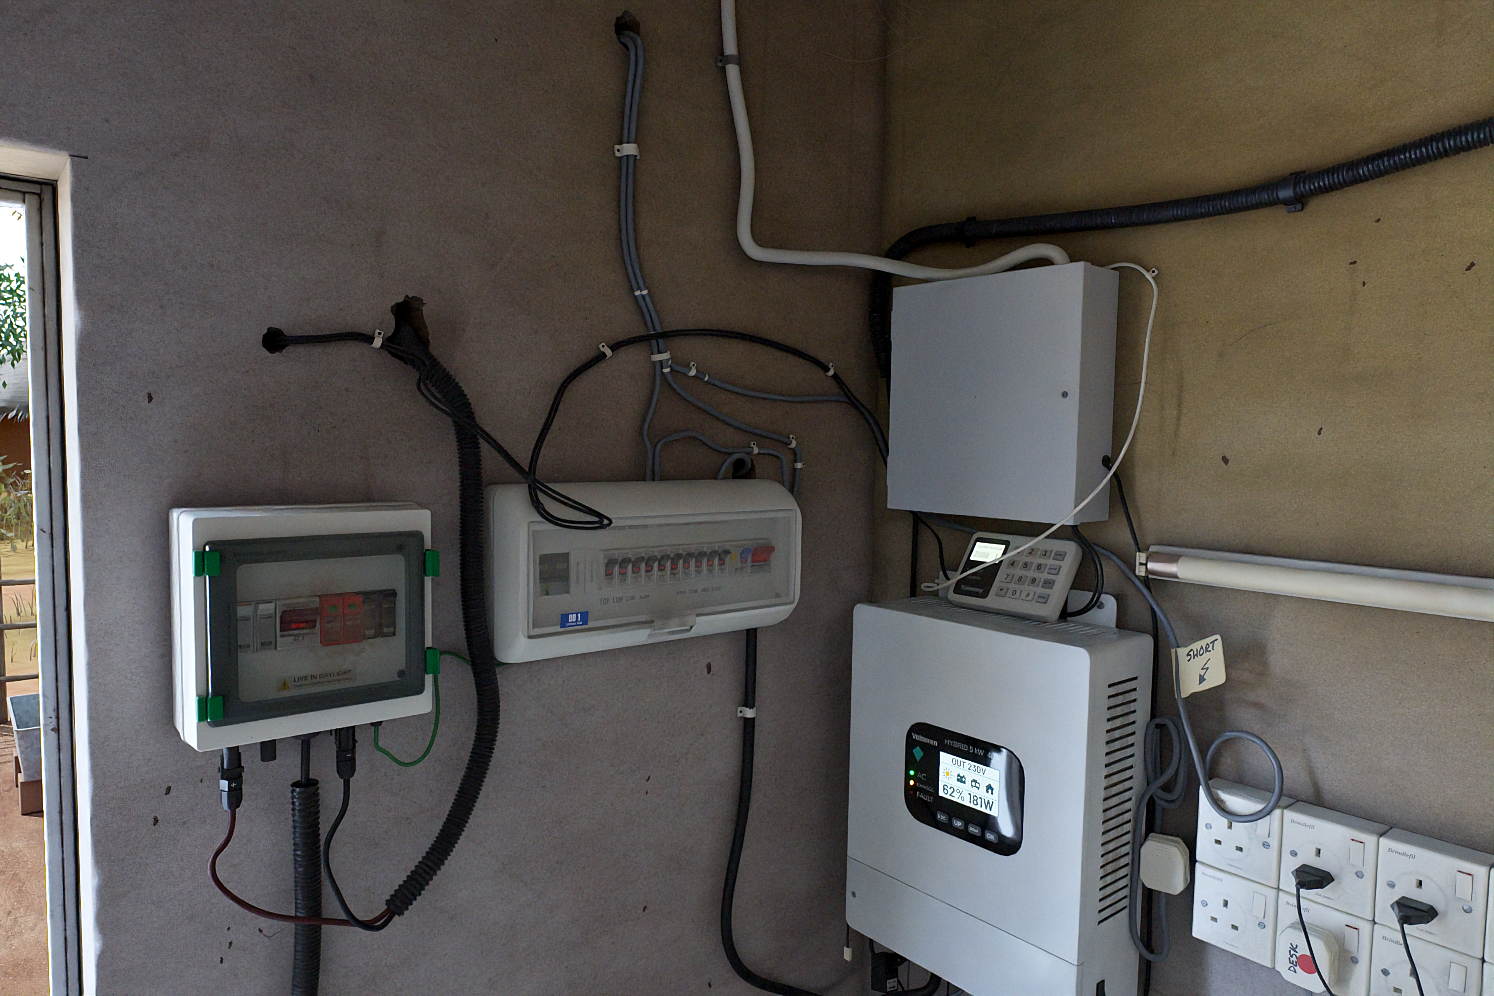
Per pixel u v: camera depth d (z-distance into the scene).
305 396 0.952
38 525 0.928
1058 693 1.063
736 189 1.276
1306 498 1.014
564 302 1.126
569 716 1.166
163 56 0.859
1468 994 0.882
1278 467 1.033
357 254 0.974
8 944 3.402
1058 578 1.182
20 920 3.568
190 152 0.876
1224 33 1.062
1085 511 1.150
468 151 1.040
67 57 0.816
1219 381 1.079
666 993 1.288
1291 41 1.010
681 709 1.271
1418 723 0.942
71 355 0.864
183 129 0.872
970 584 1.265
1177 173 1.107
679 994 1.302
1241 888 1.036
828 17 1.359
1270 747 1.019
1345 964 0.960
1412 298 0.935
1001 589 1.225
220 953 0.936
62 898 0.960
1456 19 0.900
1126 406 1.163
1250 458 1.055
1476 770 0.908
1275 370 1.033
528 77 1.079
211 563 0.812
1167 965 1.146
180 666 0.848
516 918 1.137
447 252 1.034
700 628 1.179
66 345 0.889
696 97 1.225
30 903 3.695
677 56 1.203
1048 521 1.157
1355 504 0.979
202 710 0.818
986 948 1.149
